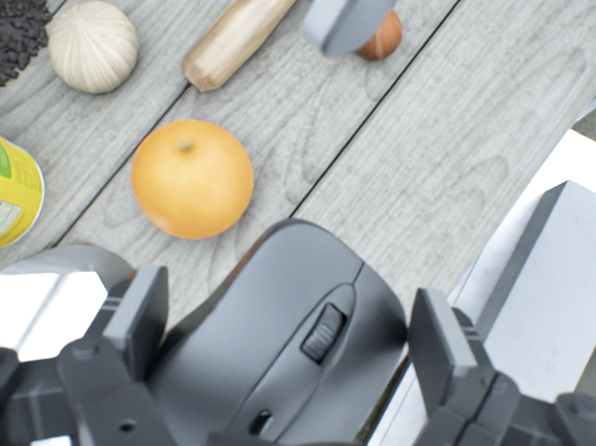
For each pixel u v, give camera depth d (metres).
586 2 0.350
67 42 0.314
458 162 0.336
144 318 0.133
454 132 0.339
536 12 0.350
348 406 0.148
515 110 0.340
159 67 0.354
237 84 0.350
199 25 0.358
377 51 0.328
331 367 0.146
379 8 0.101
